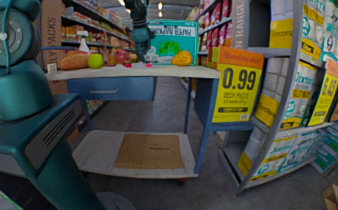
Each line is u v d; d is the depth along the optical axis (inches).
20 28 4.88
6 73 4.94
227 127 25.84
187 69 19.09
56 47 23.91
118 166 30.09
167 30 23.03
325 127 24.98
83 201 12.01
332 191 14.08
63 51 40.93
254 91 24.32
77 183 11.67
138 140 40.90
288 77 15.56
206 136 24.16
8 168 4.07
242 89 24.08
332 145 21.82
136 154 34.64
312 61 14.17
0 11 3.31
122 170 29.30
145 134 44.34
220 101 25.00
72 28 48.42
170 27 22.78
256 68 22.30
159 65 24.72
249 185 25.68
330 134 23.36
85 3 50.49
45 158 6.47
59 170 9.30
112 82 19.17
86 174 32.49
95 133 43.57
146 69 18.78
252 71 22.56
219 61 21.82
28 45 5.89
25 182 12.76
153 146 38.41
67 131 10.44
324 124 21.49
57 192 8.89
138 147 37.60
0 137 4.13
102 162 30.97
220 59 21.67
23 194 11.42
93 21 63.29
